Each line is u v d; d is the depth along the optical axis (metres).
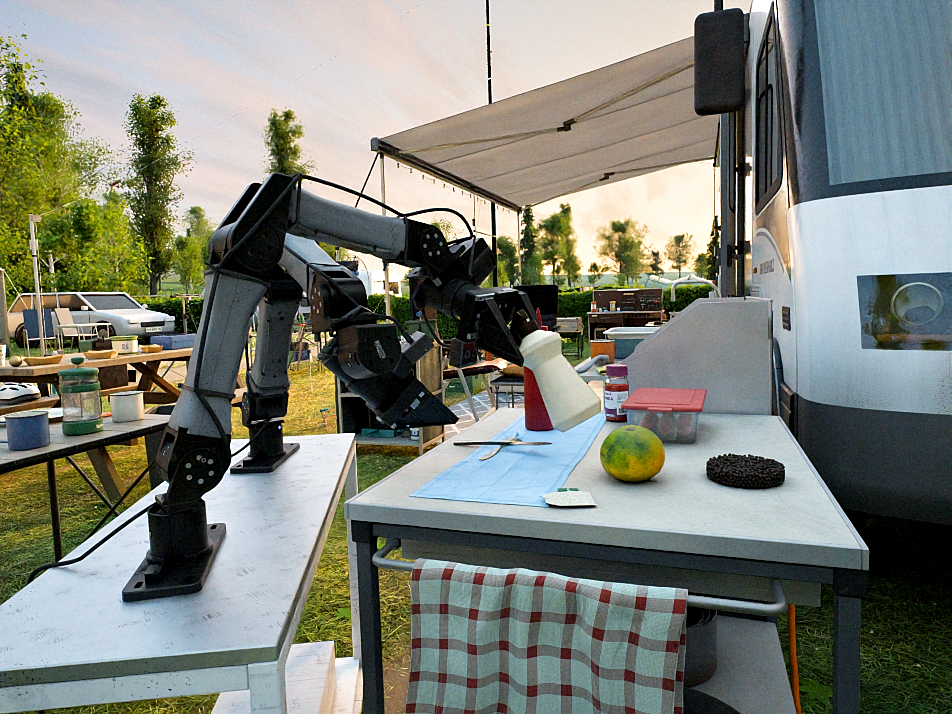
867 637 1.845
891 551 2.440
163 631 0.577
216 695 1.670
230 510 0.909
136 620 0.598
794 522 0.628
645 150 6.359
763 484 0.733
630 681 0.583
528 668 0.613
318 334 0.850
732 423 1.097
